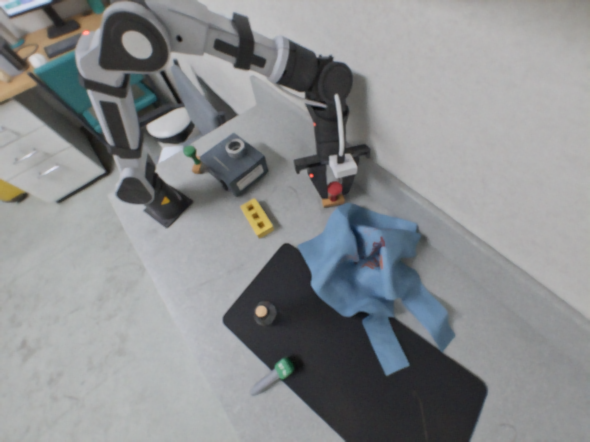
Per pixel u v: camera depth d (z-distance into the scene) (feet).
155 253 1.694
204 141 2.190
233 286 1.550
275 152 2.072
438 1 0.802
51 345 4.166
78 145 5.328
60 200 5.632
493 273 1.307
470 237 1.303
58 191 5.336
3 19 4.459
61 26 4.673
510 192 1.018
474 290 1.446
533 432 1.124
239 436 1.191
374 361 1.296
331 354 1.325
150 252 1.700
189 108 3.468
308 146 2.080
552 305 1.131
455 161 1.133
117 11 0.702
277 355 1.339
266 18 1.543
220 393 1.281
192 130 4.791
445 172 1.216
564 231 0.942
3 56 3.741
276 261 1.597
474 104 0.916
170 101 6.009
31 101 4.598
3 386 3.900
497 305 1.398
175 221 1.807
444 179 1.248
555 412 1.152
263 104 2.255
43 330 4.295
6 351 4.159
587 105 0.680
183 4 0.820
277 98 1.975
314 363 1.310
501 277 1.279
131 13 0.713
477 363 1.271
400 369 1.271
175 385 3.780
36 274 4.825
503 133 0.900
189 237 1.737
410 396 1.213
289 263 1.585
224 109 3.535
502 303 1.401
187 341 1.412
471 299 1.423
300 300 1.471
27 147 4.466
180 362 3.929
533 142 0.842
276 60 1.008
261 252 1.648
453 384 1.225
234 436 3.437
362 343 1.340
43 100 5.304
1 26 4.235
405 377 1.253
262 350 1.355
